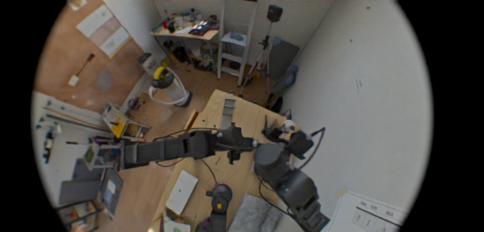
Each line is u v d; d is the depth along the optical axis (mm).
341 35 405
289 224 324
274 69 1573
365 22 217
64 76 459
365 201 126
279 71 1559
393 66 127
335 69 446
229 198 471
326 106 467
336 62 444
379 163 135
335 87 424
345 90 347
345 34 368
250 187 532
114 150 1311
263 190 524
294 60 1357
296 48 1108
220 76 1723
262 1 799
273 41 1170
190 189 510
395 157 99
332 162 305
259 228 417
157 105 1633
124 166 180
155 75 950
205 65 1866
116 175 1194
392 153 109
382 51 161
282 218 387
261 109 680
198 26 1006
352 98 298
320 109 515
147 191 1180
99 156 1159
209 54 1402
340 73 399
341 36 405
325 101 487
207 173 558
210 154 254
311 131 534
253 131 635
